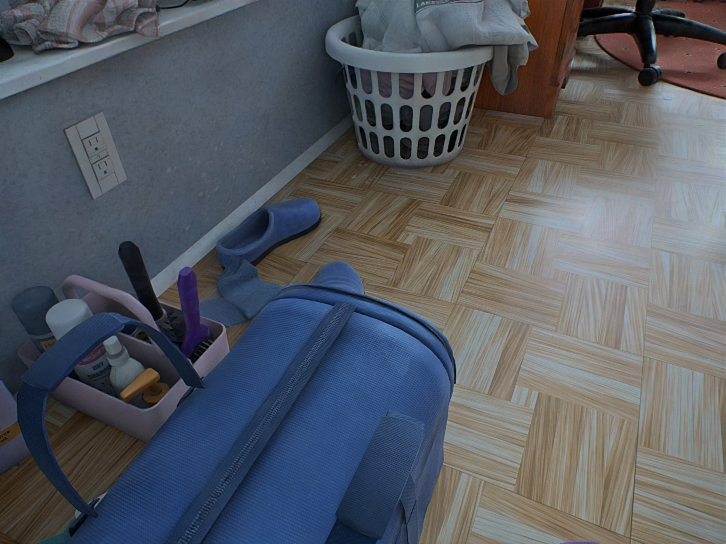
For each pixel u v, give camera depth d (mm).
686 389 758
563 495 641
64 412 761
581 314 885
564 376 783
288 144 1271
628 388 763
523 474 664
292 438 429
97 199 808
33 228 724
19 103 664
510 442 700
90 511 393
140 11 754
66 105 723
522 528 611
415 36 1123
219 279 984
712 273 957
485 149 1377
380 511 284
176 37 870
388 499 288
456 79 1152
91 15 743
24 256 722
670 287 931
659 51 1945
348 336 518
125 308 839
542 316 884
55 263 769
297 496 394
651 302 903
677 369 787
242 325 890
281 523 378
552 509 628
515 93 1516
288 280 980
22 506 652
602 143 1382
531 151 1359
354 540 280
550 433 709
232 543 365
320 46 1292
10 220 692
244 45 1031
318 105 1356
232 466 404
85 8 729
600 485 649
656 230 1068
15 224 699
